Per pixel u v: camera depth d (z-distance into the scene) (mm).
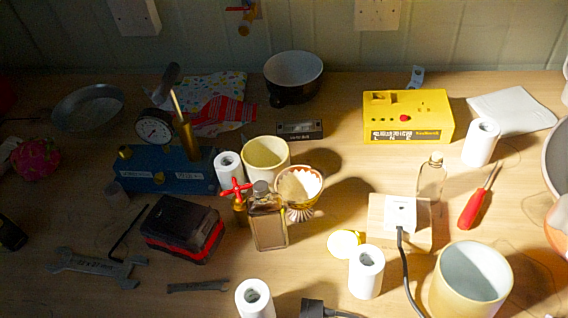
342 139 800
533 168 708
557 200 460
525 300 565
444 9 828
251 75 968
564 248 595
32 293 649
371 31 882
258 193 558
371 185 719
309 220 685
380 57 925
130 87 986
